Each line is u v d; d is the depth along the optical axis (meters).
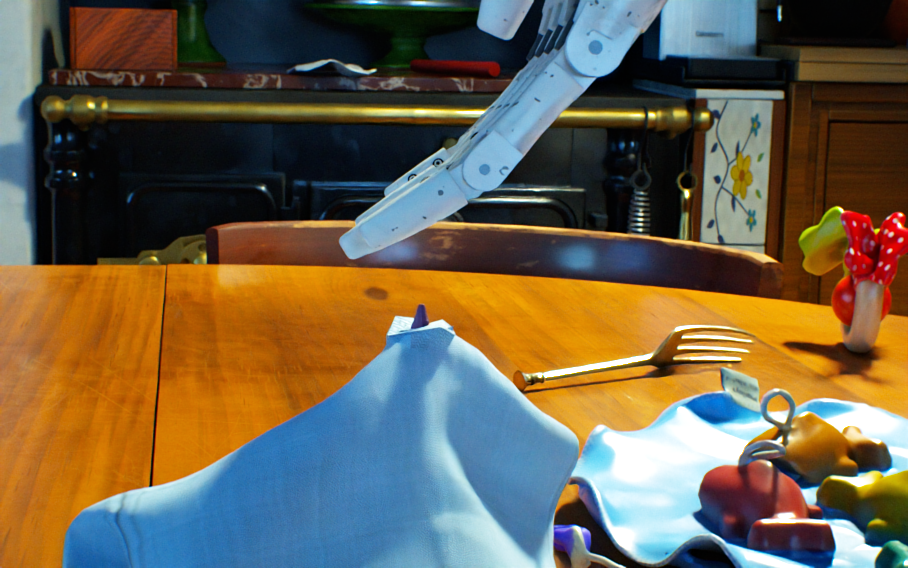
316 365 0.940
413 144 2.236
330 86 2.227
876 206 2.384
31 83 2.169
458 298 1.169
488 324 1.075
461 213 2.236
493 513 0.504
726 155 2.324
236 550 0.430
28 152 2.179
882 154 2.372
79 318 1.064
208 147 2.203
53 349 0.967
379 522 0.458
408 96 2.202
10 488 0.691
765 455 0.634
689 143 2.217
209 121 2.126
